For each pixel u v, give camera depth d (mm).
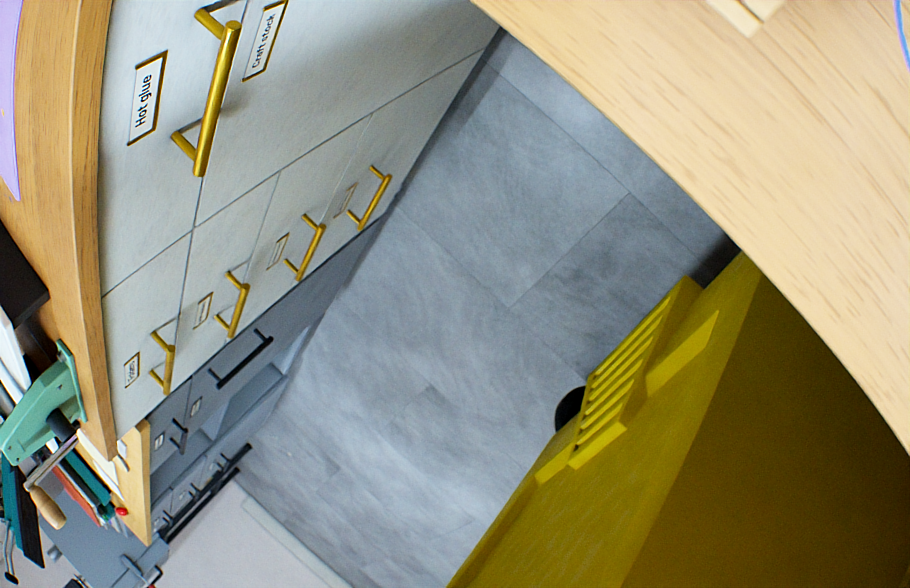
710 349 681
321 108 711
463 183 1388
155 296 705
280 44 523
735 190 154
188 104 474
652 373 901
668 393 814
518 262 1436
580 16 150
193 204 621
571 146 1190
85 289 511
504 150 1279
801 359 636
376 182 1184
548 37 158
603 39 150
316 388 2320
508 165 1296
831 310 156
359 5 583
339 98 732
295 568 3561
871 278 144
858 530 529
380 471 2437
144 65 383
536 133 1215
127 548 2574
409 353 1867
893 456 608
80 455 1778
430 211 1491
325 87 675
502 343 1622
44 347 755
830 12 113
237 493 3626
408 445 2192
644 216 1191
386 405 2113
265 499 3522
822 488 544
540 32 158
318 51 593
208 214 671
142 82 397
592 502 765
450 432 1997
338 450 2535
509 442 1858
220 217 705
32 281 563
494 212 1389
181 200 591
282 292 1220
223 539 3455
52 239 474
